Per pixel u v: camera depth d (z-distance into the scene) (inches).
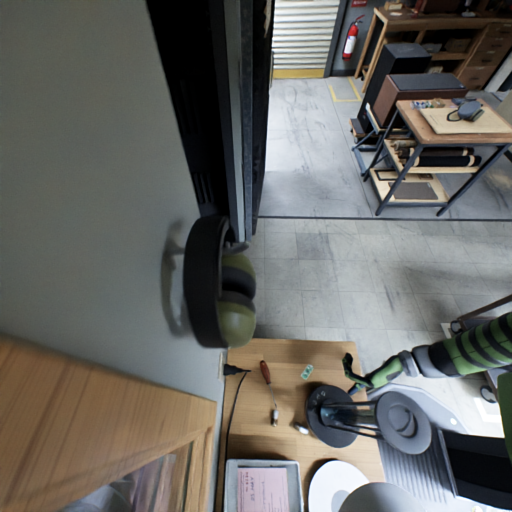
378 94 95.94
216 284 8.44
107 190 5.84
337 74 167.89
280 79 168.96
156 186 8.74
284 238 89.63
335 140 124.76
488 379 56.92
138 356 7.62
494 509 48.68
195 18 41.89
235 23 39.30
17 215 3.66
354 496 17.63
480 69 140.38
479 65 138.86
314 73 166.27
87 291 5.21
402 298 74.94
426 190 91.03
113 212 6.11
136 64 7.13
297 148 121.68
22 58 3.72
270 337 69.51
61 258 4.49
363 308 73.52
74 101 4.75
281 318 72.58
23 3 3.72
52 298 4.31
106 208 5.82
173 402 9.50
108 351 6.02
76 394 4.22
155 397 7.69
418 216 93.78
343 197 100.93
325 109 143.31
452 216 93.23
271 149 121.81
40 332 4.09
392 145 85.86
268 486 25.91
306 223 93.44
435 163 77.06
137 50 7.18
